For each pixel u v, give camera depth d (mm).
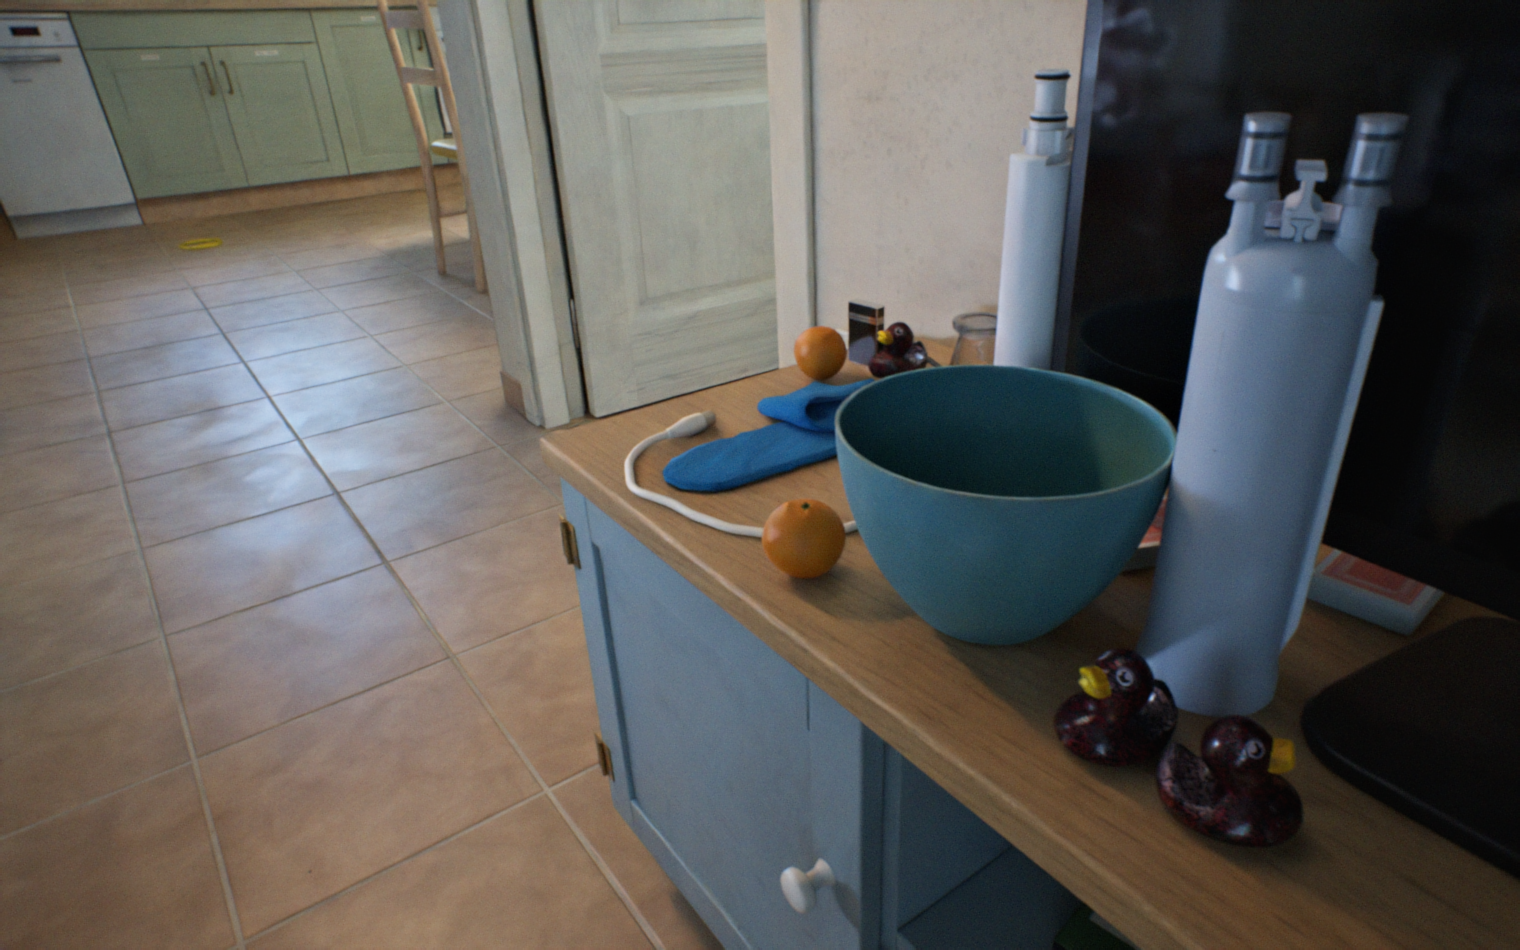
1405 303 434
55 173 4023
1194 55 478
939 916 625
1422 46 401
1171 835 411
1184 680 475
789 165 1112
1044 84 558
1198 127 487
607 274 2031
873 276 1070
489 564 1608
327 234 4030
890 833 584
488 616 1471
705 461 742
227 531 1736
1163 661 483
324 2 4353
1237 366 402
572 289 2161
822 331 884
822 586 594
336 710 1283
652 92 1947
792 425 800
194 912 1002
